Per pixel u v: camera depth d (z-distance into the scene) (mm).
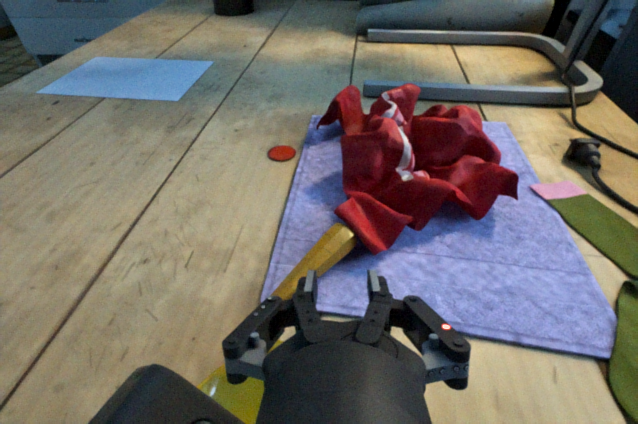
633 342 304
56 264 385
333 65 803
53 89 724
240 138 574
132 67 810
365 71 774
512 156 515
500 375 291
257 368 192
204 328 326
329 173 492
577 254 378
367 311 213
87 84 741
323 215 429
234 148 552
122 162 528
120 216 440
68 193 476
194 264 382
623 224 413
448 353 187
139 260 387
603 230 407
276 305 235
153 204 456
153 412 56
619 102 864
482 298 340
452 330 199
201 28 1035
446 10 889
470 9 881
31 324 332
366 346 154
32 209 453
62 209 452
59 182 494
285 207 448
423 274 362
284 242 398
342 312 331
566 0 1233
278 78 753
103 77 768
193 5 1242
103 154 545
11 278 372
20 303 349
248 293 354
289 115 629
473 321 322
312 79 746
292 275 337
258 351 203
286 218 426
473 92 641
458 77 743
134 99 688
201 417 59
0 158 540
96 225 429
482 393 281
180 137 579
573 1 1211
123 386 88
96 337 321
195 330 325
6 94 711
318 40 937
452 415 270
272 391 146
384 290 256
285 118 621
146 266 381
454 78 739
